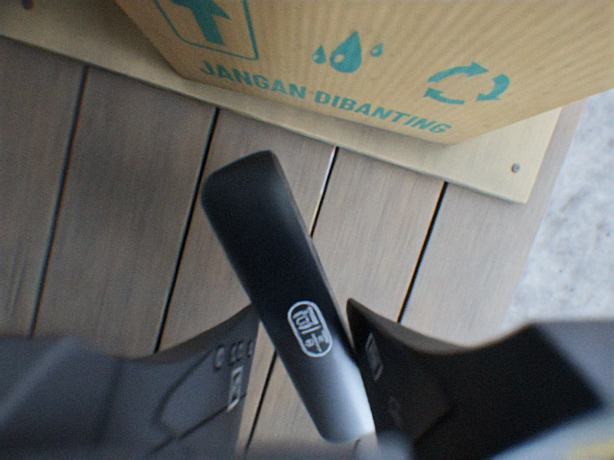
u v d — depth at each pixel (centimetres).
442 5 9.3
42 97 22.1
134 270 24.3
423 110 17.7
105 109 22.6
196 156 23.5
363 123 22.6
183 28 14.3
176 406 5.3
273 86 19.1
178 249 24.4
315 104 20.8
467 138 20.9
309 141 24.0
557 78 11.8
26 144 22.5
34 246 23.4
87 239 23.7
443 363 5.1
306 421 27.2
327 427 12.7
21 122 22.2
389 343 7.8
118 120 22.7
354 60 13.8
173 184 23.7
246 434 26.9
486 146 23.9
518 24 9.4
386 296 26.2
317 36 12.5
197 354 6.5
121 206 23.6
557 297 110.9
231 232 9.9
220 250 24.6
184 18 13.4
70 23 20.6
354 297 26.0
